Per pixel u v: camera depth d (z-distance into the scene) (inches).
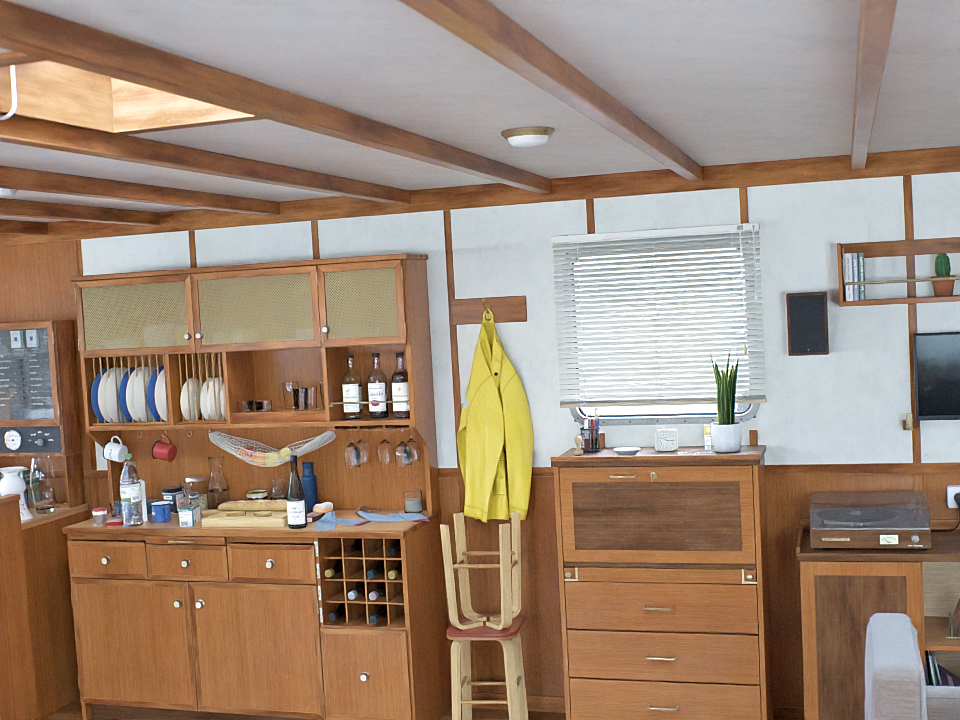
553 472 193.41
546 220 191.27
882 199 175.77
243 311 196.54
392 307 188.66
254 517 192.84
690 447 185.05
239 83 91.93
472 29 70.67
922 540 162.41
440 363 198.36
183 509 195.43
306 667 189.05
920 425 176.39
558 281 190.02
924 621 174.80
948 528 175.53
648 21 81.26
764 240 181.32
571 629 180.48
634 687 177.66
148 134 119.68
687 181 183.38
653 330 185.84
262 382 207.38
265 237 206.35
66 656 212.51
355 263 189.66
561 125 130.09
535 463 194.67
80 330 205.98
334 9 73.28
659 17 80.21
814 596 166.53
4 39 65.98
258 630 191.17
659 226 185.94
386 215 199.38
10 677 192.35
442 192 195.34
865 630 164.64
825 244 178.68
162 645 196.83
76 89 108.61
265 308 195.29
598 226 188.82
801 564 166.77
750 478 170.40
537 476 194.28
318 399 204.40
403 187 191.46
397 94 104.95
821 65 101.19
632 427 189.46
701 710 174.86
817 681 167.10
